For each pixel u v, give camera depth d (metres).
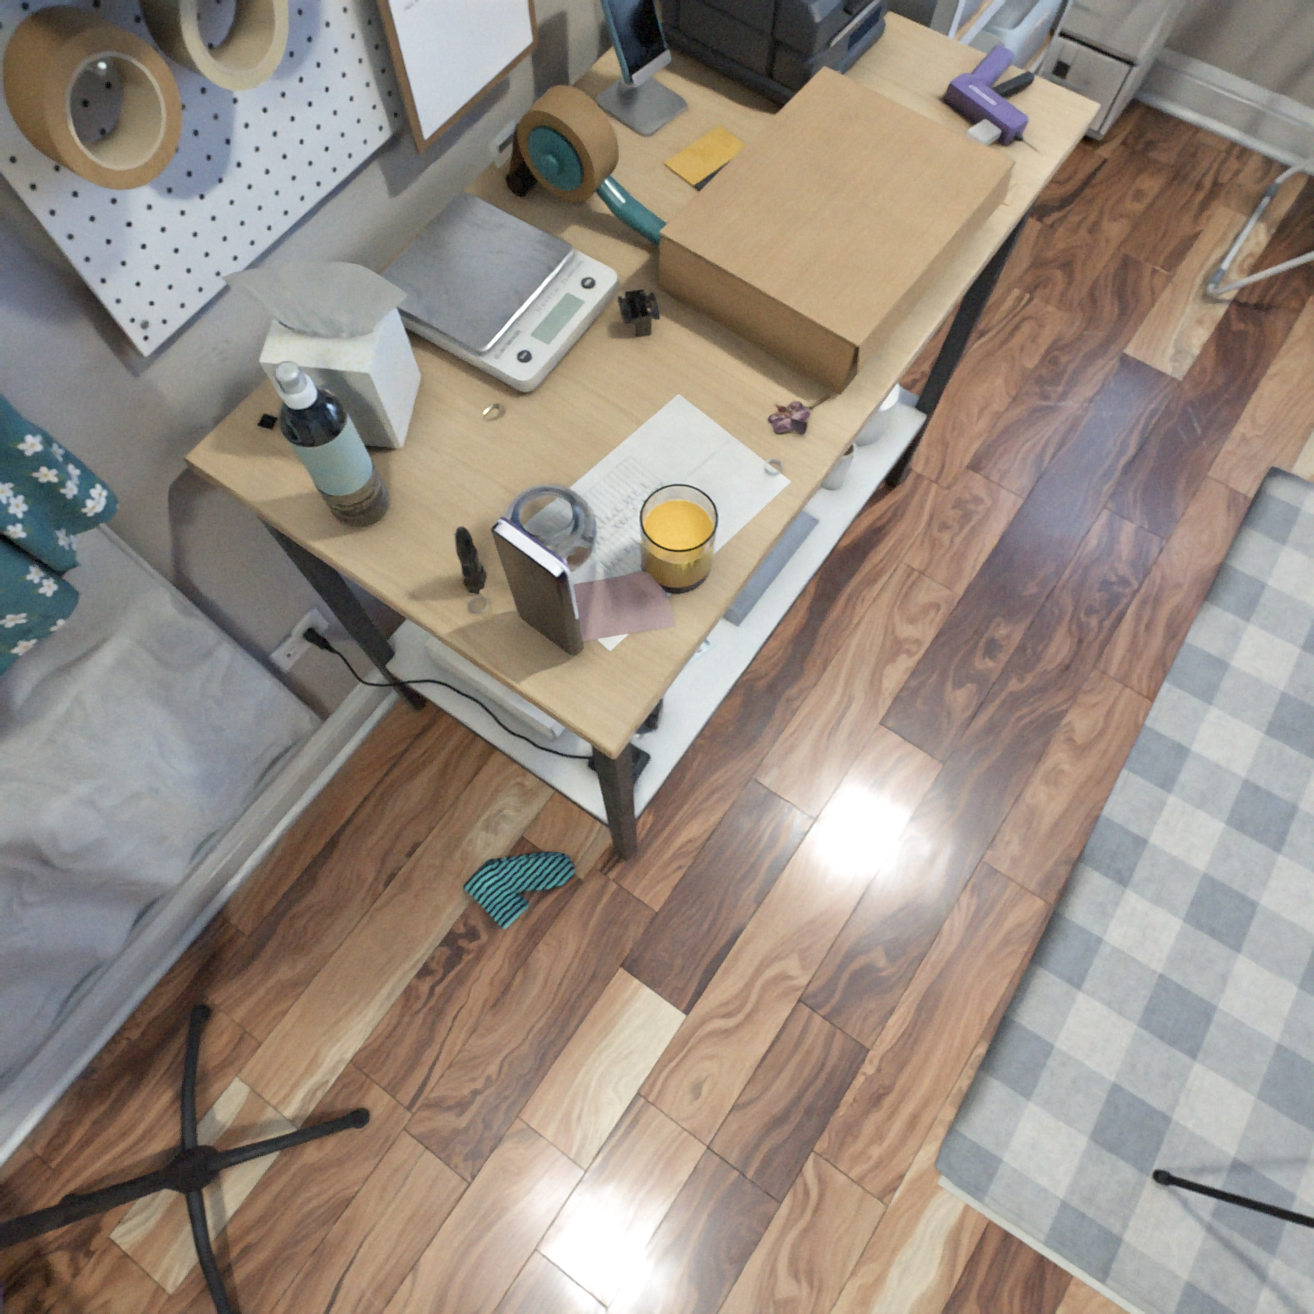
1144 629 1.919
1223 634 1.911
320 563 1.263
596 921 1.711
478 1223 1.537
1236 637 1.908
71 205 0.773
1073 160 2.388
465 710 1.575
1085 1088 1.606
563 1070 1.621
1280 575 1.958
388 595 0.957
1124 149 2.401
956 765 1.816
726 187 1.044
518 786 1.803
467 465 1.014
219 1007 1.659
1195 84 2.371
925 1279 1.508
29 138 0.690
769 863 1.749
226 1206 1.547
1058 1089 1.606
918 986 1.669
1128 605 1.938
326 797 1.796
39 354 0.844
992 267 1.438
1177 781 1.800
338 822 1.779
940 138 1.070
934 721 1.848
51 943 1.331
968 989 1.667
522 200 1.151
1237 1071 1.615
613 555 0.973
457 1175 1.563
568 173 1.065
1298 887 1.727
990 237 1.127
